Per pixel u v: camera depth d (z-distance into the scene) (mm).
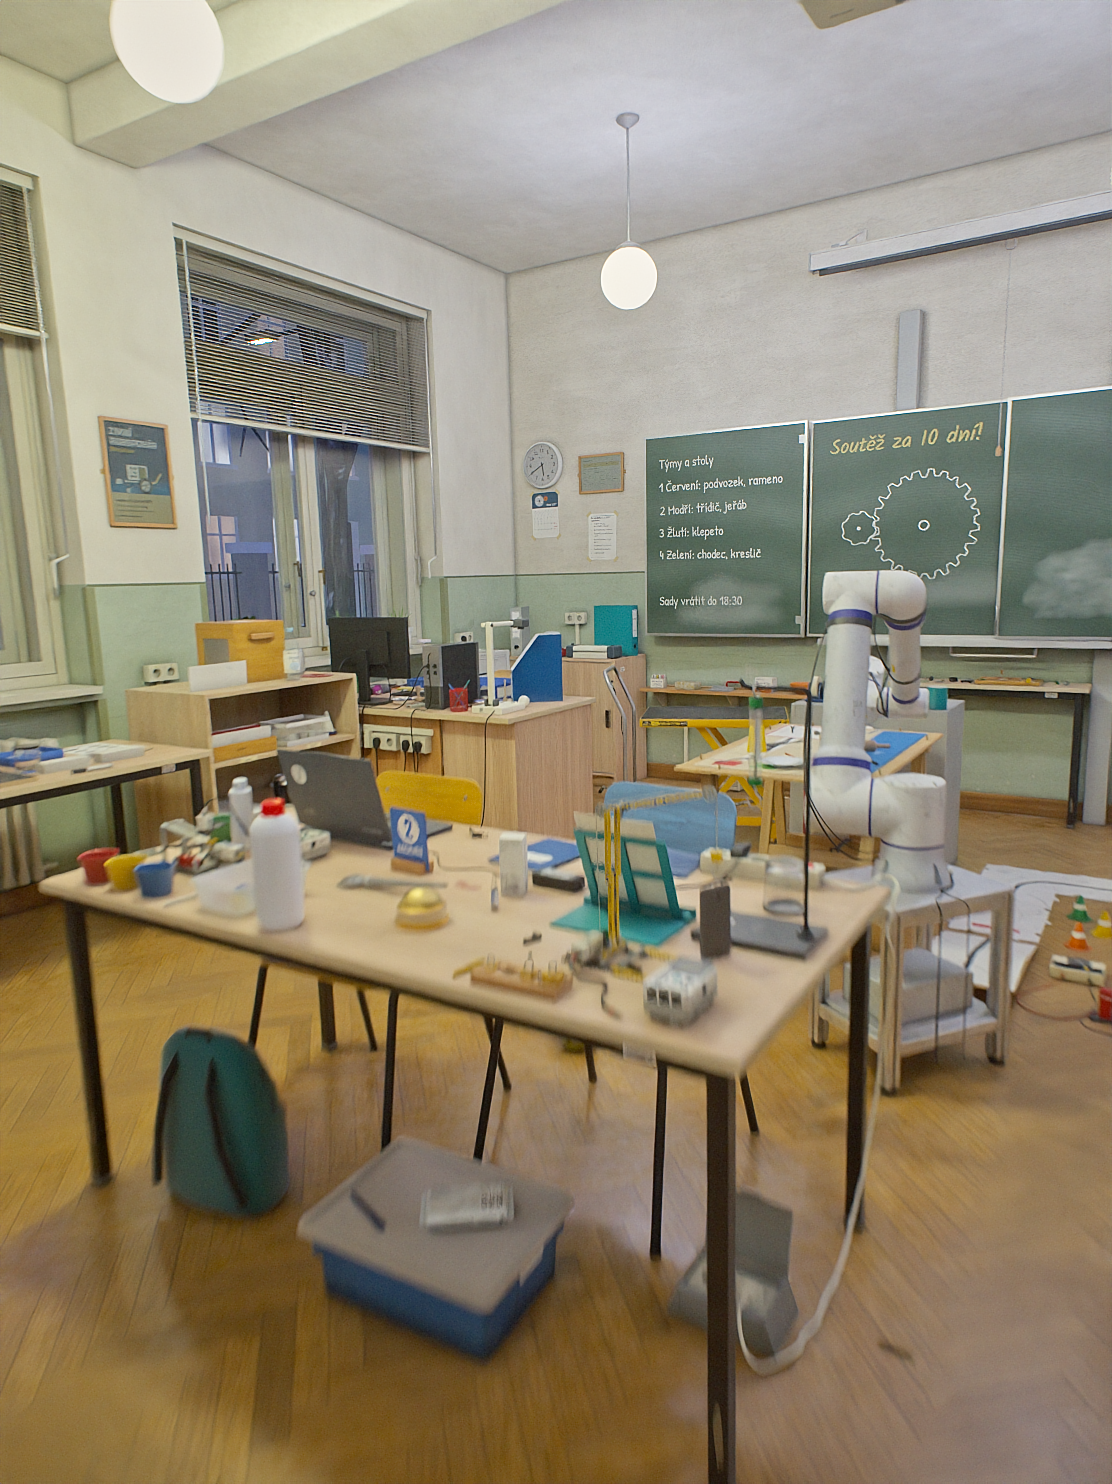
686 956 1600
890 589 2680
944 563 5172
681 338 5861
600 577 6407
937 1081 2571
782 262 5480
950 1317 1776
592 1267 1917
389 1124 2163
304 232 4977
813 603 5576
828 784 2622
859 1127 1971
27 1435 1590
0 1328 1815
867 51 3811
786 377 5563
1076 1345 1712
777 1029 1376
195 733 3813
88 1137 2218
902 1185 2148
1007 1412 1582
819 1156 2257
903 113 4335
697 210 5396
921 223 5079
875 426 5252
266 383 4887
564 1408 1603
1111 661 4860
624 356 6076
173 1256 1985
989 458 4983
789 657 5804
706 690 5923
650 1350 1714
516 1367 1686
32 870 4023
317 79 3463
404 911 1753
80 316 4017
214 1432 1580
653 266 4331
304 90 3538
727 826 2269
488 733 4238
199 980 3338
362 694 4680
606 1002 1437
